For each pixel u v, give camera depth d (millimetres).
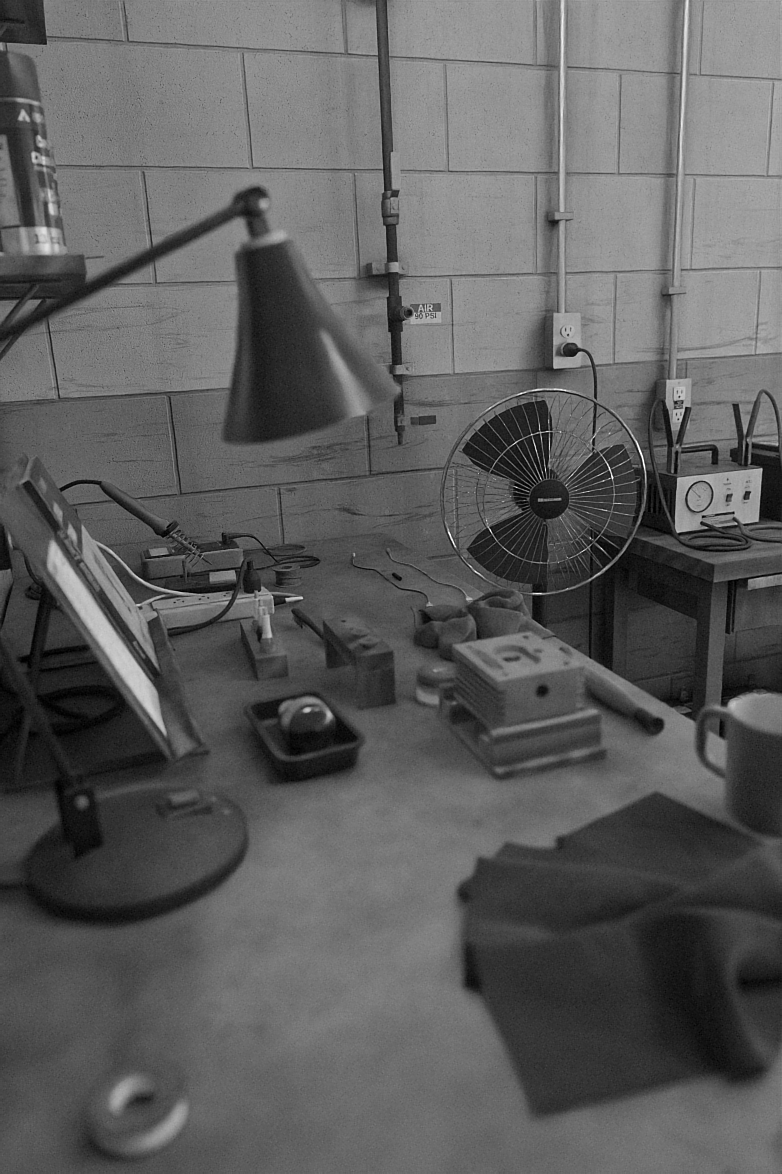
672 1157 456
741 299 2116
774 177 2063
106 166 1589
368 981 589
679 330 2079
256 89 1641
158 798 774
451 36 1736
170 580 1548
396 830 765
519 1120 481
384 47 1647
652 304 2037
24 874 726
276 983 591
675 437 2151
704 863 695
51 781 873
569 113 1856
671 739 907
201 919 660
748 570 1755
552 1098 491
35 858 715
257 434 689
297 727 877
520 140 1835
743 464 2004
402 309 1718
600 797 803
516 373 1964
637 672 2293
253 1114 492
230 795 836
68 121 1551
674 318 2036
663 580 1951
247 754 917
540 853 712
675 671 2336
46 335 1625
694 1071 506
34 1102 507
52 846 722
